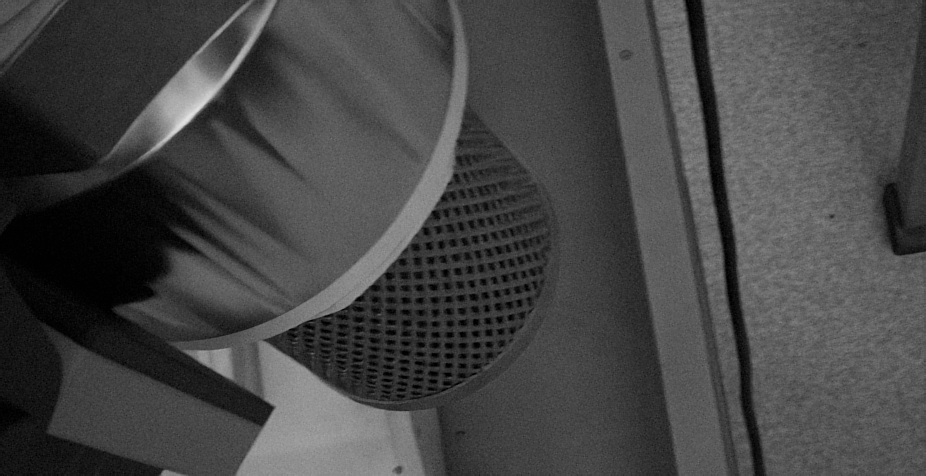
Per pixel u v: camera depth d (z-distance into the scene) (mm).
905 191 1231
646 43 463
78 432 99
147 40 113
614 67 463
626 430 482
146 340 111
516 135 510
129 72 114
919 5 1338
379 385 173
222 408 118
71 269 127
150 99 117
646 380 485
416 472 445
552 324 493
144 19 112
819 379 1274
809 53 1342
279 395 443
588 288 495
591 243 498
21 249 124
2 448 86
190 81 117
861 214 1302
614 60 463
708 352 439
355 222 135
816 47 1342
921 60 1101
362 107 129
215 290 133
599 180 502
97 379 98
